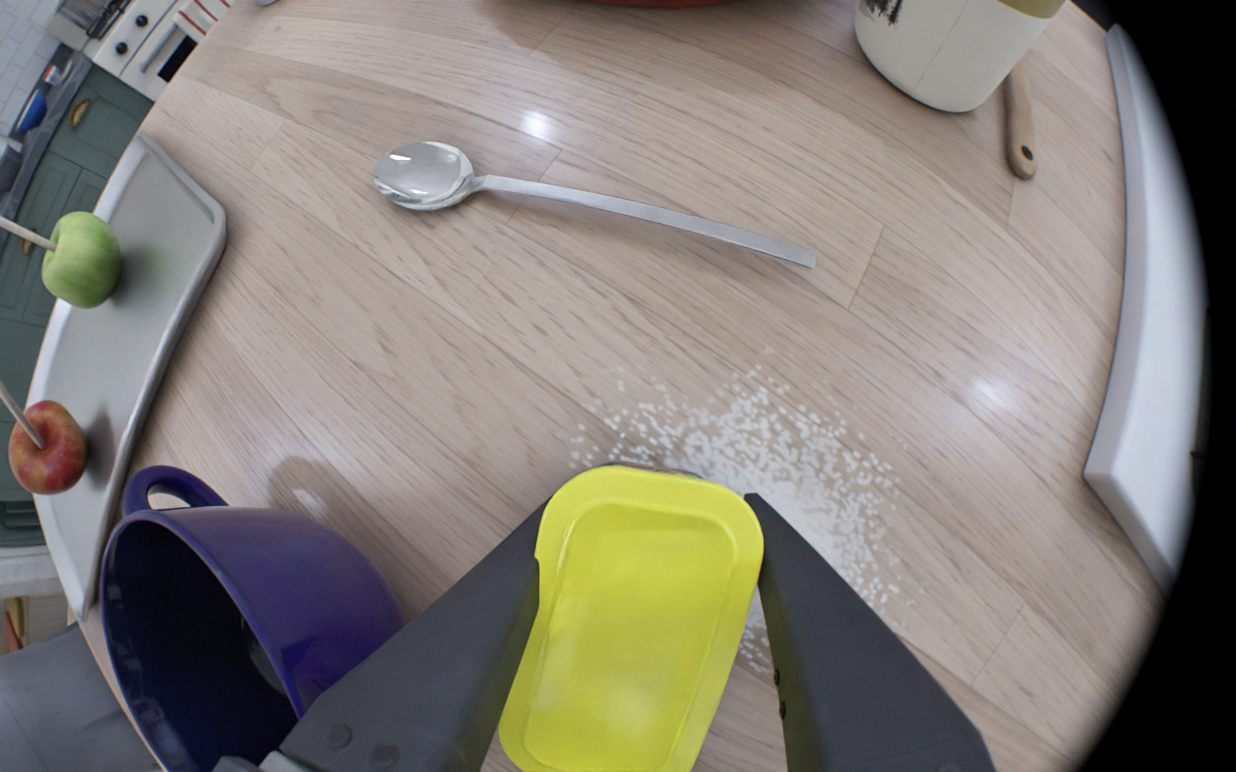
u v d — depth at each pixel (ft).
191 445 0.682
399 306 0.581
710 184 0.482
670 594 0.284
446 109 0.618
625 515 0.304
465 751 0.170
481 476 0.511
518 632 0.260
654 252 0.491
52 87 2.814
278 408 0.622
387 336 0.579
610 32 0.558
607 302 0.499
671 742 0.257
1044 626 0.238
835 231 0.427
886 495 0.368
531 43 0.595
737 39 0.495
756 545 0.272
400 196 0.589
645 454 0.461
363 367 0.584
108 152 3.088
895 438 0.374
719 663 0.263
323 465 0.581
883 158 0.413
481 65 0.615
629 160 0.517
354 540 0.549
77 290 0.742
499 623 0.249
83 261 0.714
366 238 0.619
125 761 0.795
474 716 0.185
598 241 0.513
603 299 0.501
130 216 0.923
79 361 0.916
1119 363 0.230
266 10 0.917
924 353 0.374
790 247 0.406
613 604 0.294
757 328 0.443
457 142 0.599
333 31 0.767
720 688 0.258
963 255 0.365
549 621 0.305
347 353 0.595
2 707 0.513
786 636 0.198
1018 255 0.331
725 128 0.485
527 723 0.293
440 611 0.264
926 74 0.340
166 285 0.781
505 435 0.510
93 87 2.534
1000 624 0.272
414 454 0.541
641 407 0.468
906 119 0.404
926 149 0.392
